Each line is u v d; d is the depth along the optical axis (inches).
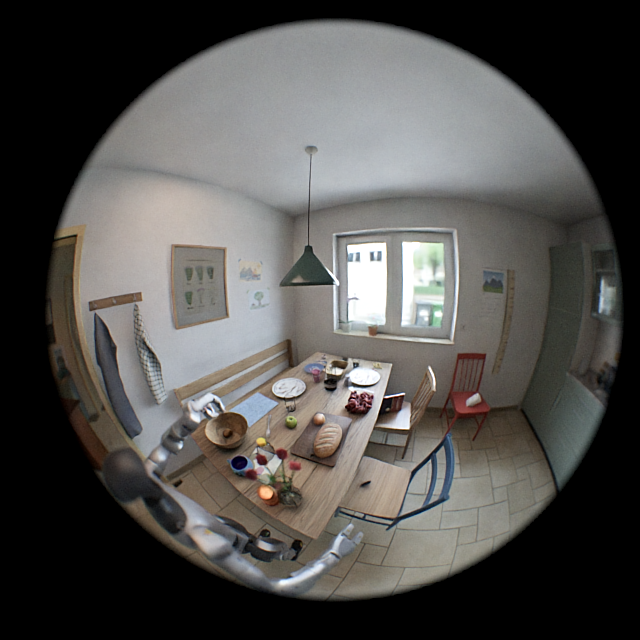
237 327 56.06
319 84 9.96
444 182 38.91
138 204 15.85
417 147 26.09
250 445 24.65
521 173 14.76
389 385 72.43
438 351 60.78
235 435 26.02
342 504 18.60
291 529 15.97
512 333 43.75
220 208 42.46
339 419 34.47
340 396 44.63
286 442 27.28
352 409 38.49
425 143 23.64
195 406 13.88
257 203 57.06
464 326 54.22
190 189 29.83
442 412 57.38
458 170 29.80
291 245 81.73
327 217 72.64
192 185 29.87
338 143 28.81
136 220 17.14
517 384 42.04
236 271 53.96
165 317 30.73
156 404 23.90
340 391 47.10
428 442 46.55
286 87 9.72
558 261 21.64
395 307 72.11
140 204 16.46
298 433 30.28
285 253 78.23
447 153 24.46
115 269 14.54
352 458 23.68
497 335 47.65
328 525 18.58
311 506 13.22
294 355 90.07
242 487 14.27
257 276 63.67
